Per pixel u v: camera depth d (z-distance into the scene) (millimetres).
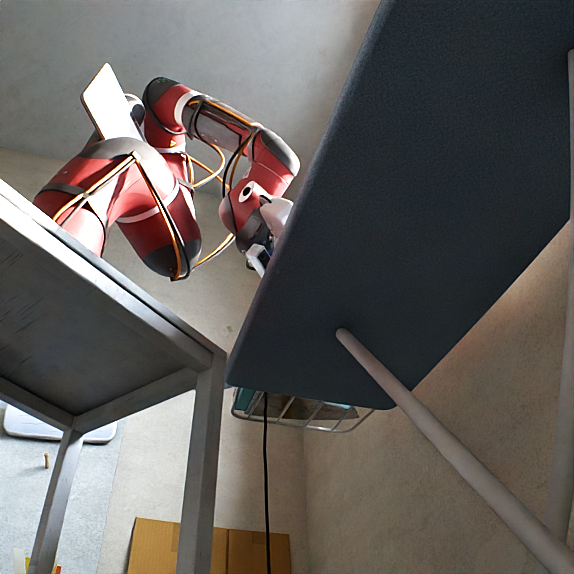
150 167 784
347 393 956
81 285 509
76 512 1252
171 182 825
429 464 933
